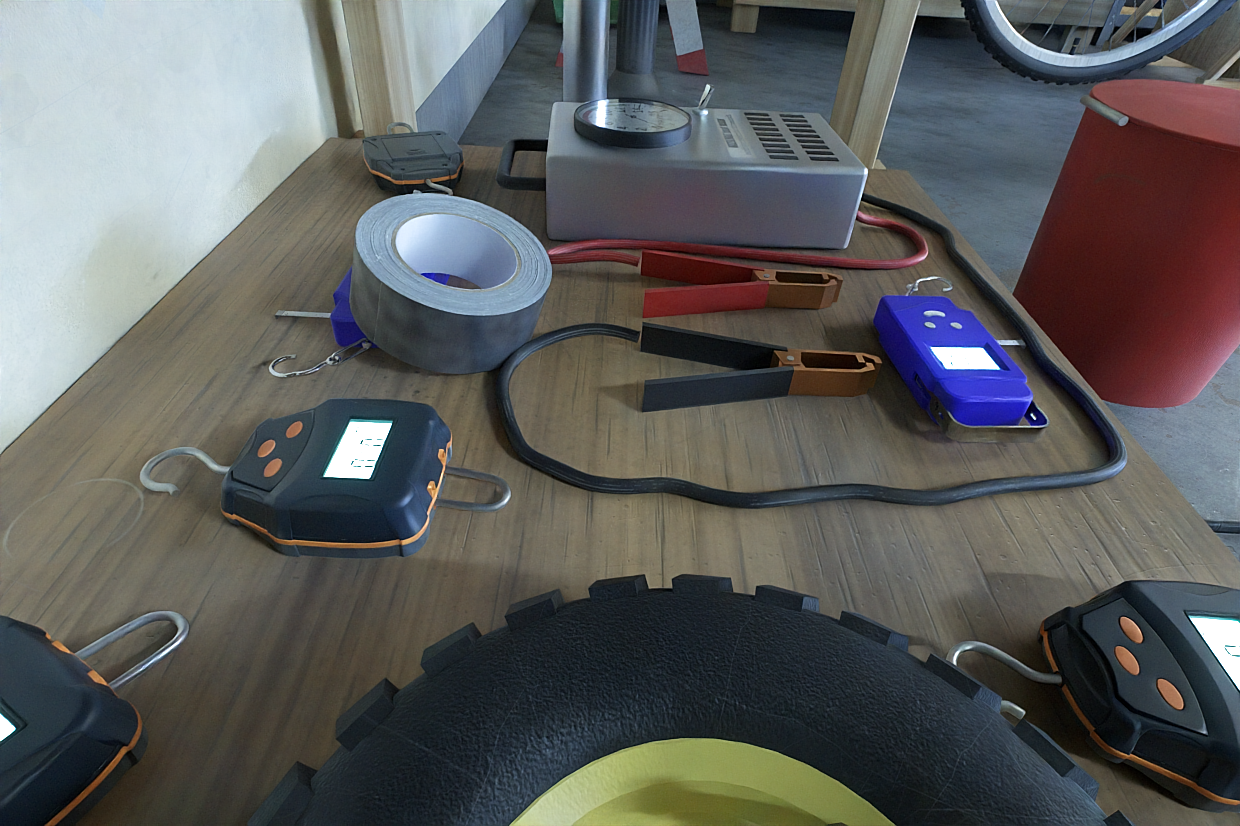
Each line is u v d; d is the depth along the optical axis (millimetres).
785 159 587
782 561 347
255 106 627
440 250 488
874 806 189
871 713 199
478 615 314
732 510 372
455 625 309
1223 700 263
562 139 596
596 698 198
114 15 448
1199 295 738
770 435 422
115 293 461
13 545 330
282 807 173
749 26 2461
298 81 709
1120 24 2584
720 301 526
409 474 333
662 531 358
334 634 302
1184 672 274
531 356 473
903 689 205
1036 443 429
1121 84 805
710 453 406
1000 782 185
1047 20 2404
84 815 240
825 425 432
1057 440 433
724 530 361
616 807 197
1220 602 298
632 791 196
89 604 308
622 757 197
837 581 339
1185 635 284
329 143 770
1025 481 390
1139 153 711
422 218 459
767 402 447
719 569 341
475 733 188
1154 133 694
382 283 403
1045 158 1554
